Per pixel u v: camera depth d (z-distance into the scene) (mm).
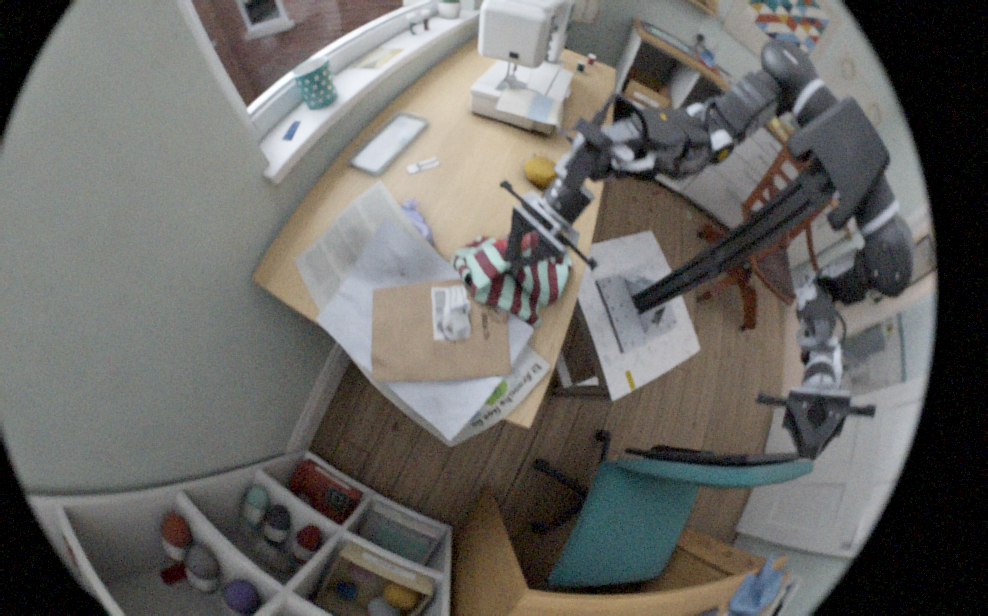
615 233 1344
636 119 248
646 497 518
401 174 527
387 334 411
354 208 444
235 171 343
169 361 306
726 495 787
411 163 538
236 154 328
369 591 463
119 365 193
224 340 446
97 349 148
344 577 477
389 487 934
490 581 405
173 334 310
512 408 377
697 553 421
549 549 817
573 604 241
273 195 454
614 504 525
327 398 1017
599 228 1351
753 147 793
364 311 429
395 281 434
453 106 611
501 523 611
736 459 229
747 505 698
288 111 465
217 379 443
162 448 278
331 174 532
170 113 178
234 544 418
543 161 492
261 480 579
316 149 507
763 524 470
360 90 489
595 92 674
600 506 532
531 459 980
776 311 1179
